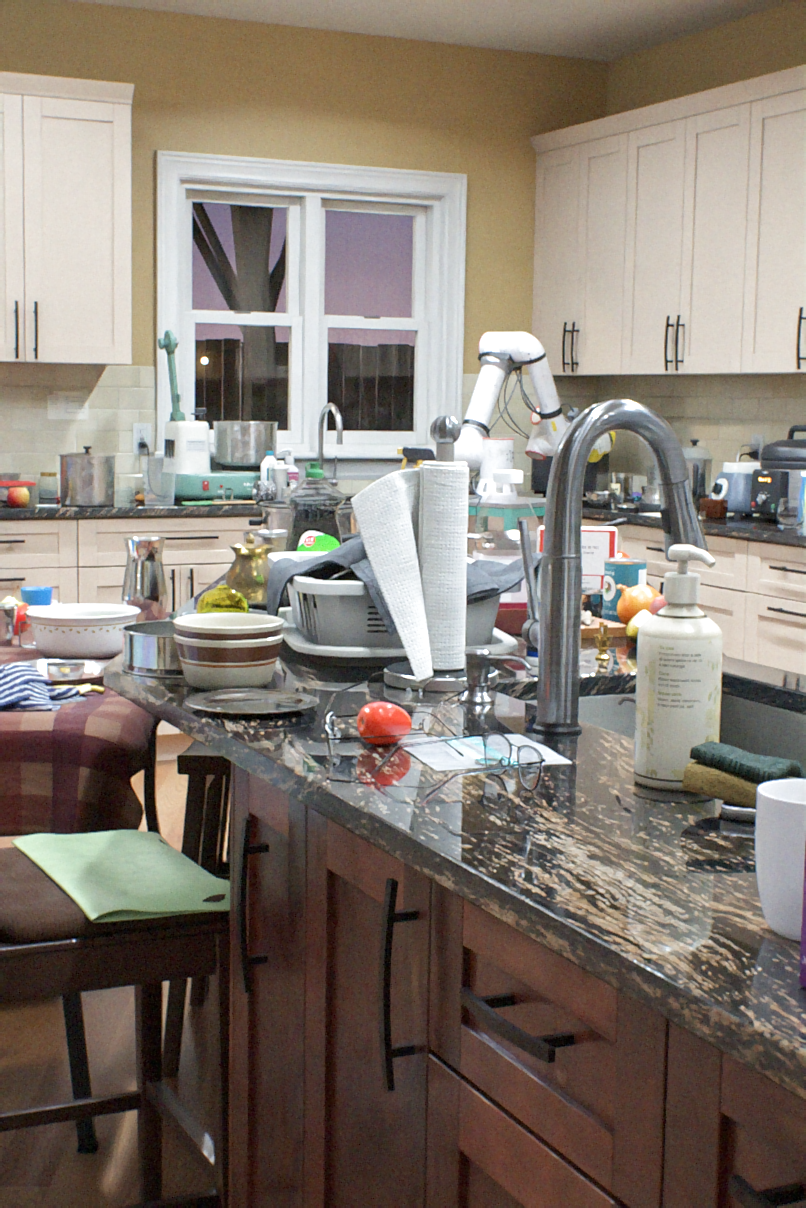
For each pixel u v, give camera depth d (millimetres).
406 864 1536
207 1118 3113
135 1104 2684
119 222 6040
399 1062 1643
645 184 6354
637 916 1297
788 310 5620
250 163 6539
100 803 2823
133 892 2309
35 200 5909
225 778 3727
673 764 1710
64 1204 2774
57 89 5885
